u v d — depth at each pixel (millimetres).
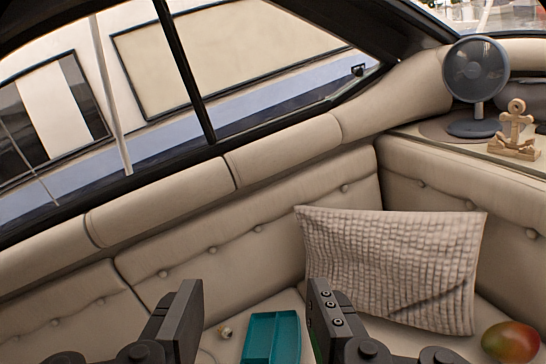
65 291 787
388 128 983
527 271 611
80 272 806
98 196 807
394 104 918
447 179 764
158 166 856
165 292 912
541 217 534
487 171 653
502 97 797
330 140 897
